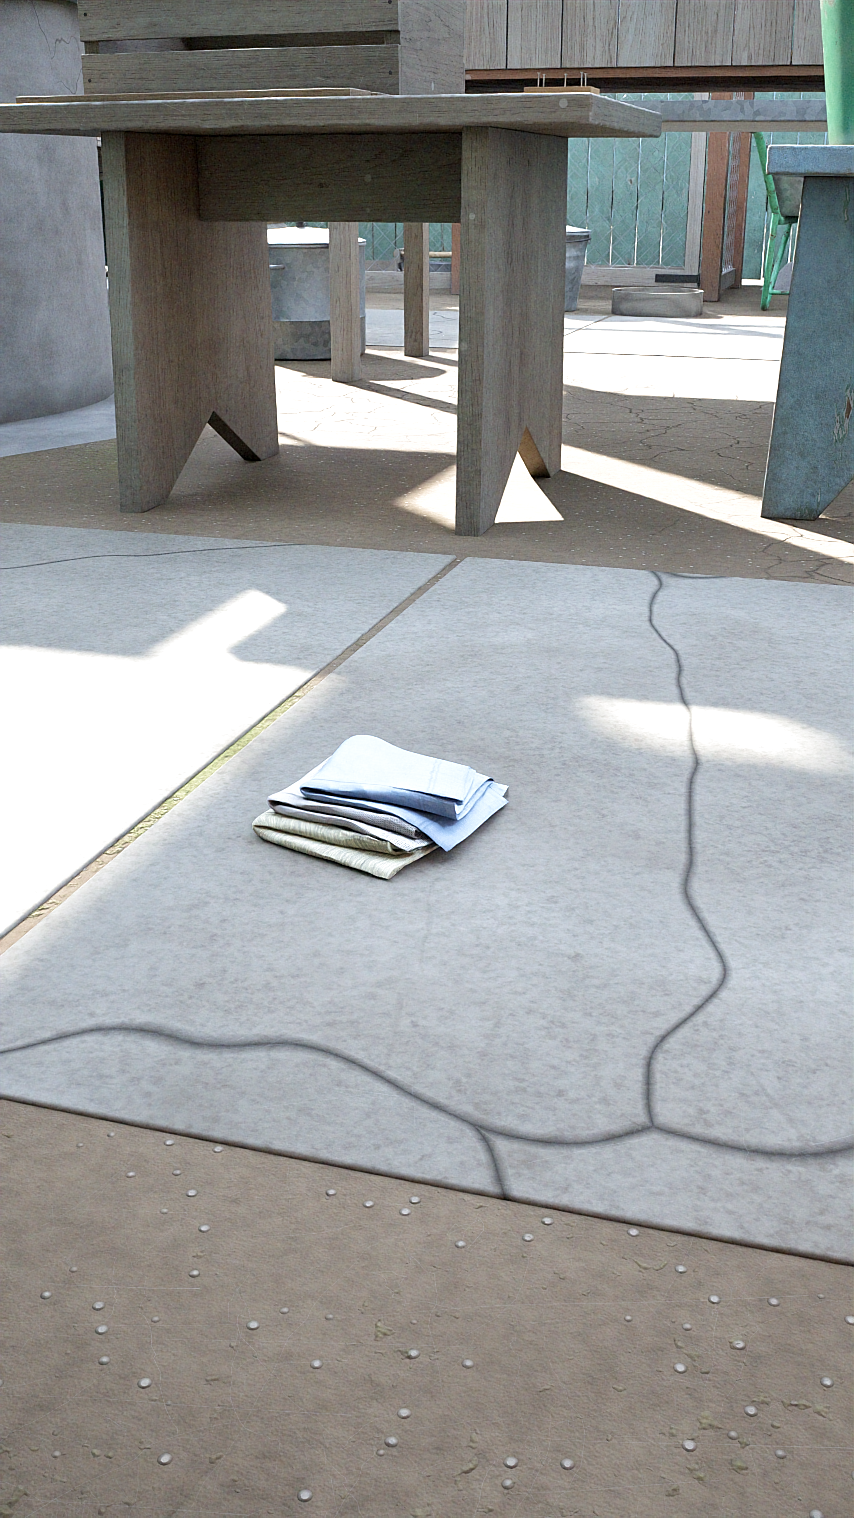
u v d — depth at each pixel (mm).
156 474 1927
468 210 1656
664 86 3031
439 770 991
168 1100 684
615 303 4748
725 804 1010
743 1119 671
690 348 3770
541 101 1561
